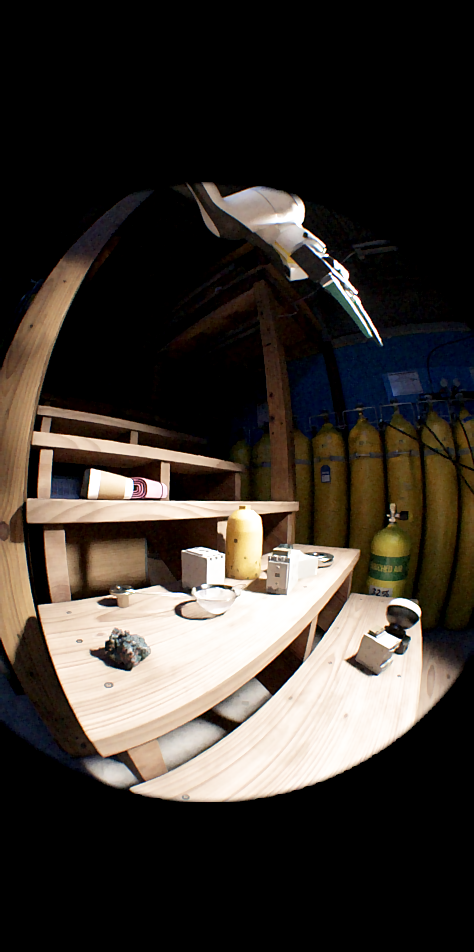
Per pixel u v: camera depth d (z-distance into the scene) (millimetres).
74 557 1258
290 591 412
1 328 1744
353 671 306
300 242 194
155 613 325
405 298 1072
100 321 3467
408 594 860
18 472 295
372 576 701
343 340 1584
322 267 192
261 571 558
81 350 3164
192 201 1060
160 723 121
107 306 3106
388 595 624
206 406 2897
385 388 1358
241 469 1085
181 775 119
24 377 286
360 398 1547
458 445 699
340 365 1645
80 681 145
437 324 837
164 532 765
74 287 313
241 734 204
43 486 514
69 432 951
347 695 243
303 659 388
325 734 168
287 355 1953
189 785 101
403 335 1146
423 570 825
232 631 277
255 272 1055
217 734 433
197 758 155
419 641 307
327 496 1264
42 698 247
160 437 1134
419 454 891
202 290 1497
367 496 1084
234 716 518
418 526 874
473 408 783
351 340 1526
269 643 241
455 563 693
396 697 182
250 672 209
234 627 288
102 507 369
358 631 454
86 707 113
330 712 214
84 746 258
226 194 639
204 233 1695
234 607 356
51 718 239
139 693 148
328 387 1754
